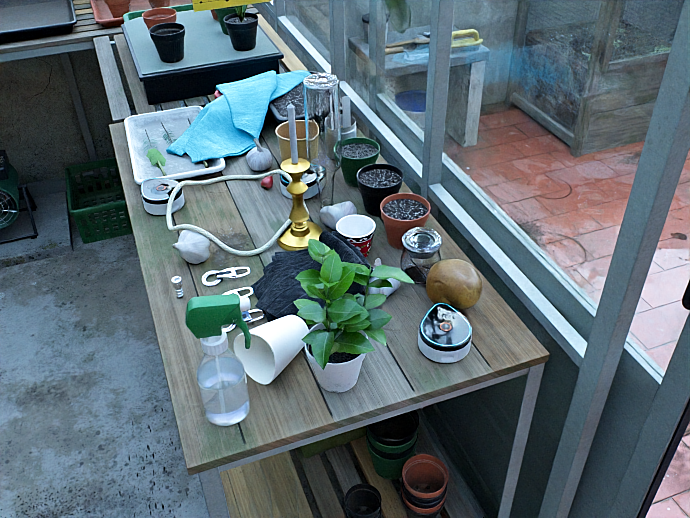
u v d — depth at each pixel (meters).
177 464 1.836
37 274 2.487
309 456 1.528
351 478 1.492
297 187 1.194
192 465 0.893
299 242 1.246
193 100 1.758
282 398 0.978
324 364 0.865
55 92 2.708
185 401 0.977
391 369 1.017
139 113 1.706
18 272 2.499
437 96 1.293
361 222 1.232
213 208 1.365
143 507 1.737
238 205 1.371
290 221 1.287
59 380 2.081
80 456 1.863
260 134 1.605
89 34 2.152
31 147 2.801
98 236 2.625
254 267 1.214
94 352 2.171
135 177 1.417
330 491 1.468
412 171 1.476
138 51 1.796
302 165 1.174
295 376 1.010
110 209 2.573
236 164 1.499
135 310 2.323
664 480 1.766
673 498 1.725
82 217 2.552
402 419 1.475
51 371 2.111
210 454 0.906
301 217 1.231
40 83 2.668
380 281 0.911
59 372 2.107
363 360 1.032
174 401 0.978
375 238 1.274
